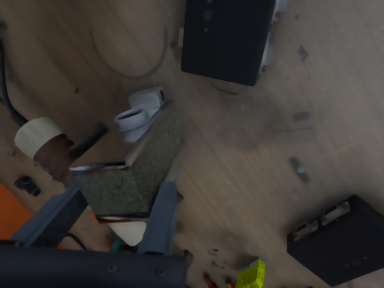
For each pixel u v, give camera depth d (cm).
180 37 20.7
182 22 21.7
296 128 22.5
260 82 21.8
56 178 26.5
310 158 23.4
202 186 29.5
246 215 29.3
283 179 25.4
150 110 23.2
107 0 23.0
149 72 25.0
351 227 22.5
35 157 26.1
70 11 24.9
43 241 13.9
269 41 20.0
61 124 32.9
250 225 29.8
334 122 21.2
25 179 41.2
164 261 10.4
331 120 21.2
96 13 24.0
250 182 26.9
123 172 15.4
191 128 26.3
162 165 20.1
